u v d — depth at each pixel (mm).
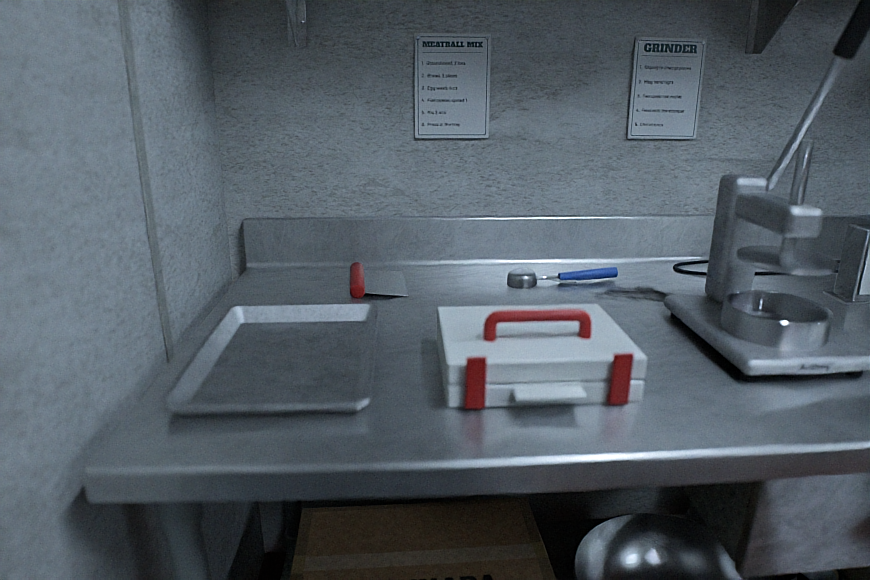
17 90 550
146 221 848
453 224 1256
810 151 758
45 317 596
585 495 1529
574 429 663
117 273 758
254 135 1205
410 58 1175
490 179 1260
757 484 696
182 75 997
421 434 654
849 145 1278
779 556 723
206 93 1125
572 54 1189
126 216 786
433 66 1177
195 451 620
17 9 546
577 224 1271
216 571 1127
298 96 1186
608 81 1210
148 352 850
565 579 1291
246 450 623
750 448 625
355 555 1103
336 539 1143
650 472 621
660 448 626
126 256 785
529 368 694
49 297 604
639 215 1285
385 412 699
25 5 559
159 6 894
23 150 561
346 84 1184
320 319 969
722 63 1210
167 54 929
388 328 943
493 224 1261
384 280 1154
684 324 959
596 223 1273
